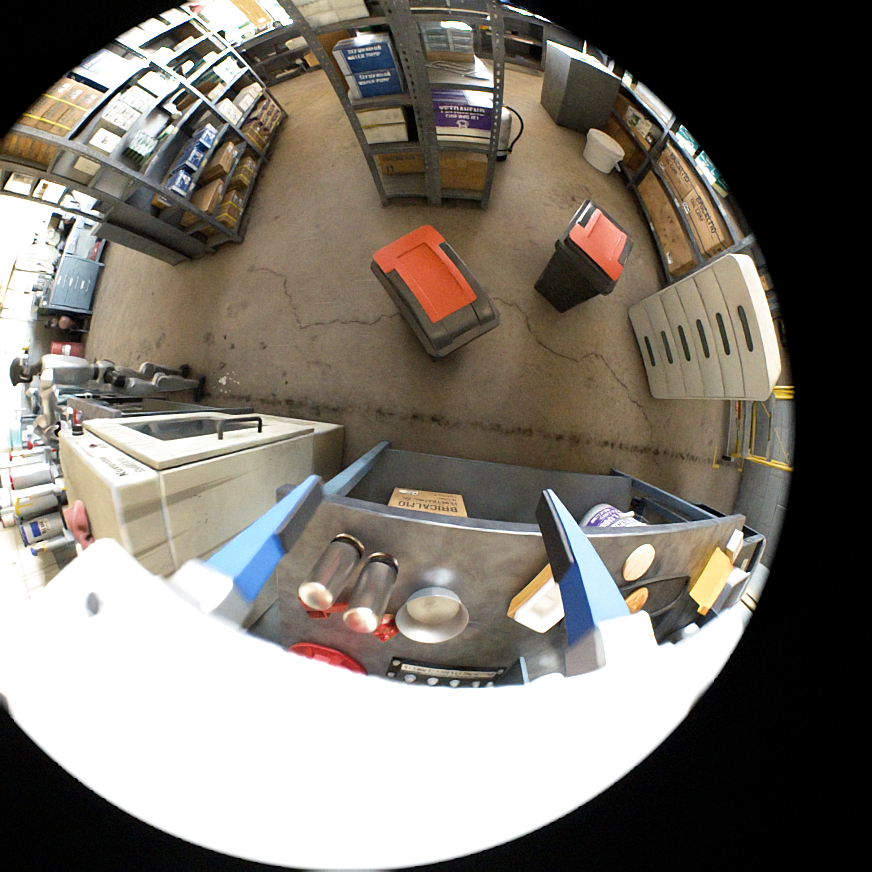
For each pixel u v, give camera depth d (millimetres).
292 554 423
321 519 398
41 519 422
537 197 850
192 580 51
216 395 1601
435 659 350
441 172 833
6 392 1468
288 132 1302
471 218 1016
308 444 907
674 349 479
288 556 426
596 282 533
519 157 815
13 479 345
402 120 550
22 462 1011
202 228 1337
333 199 1246
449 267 651
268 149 1374
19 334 1540
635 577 207
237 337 1515
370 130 636
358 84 371
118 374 988
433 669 338
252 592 61
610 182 566
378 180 940
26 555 385
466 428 1140
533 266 946
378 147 718
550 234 874
